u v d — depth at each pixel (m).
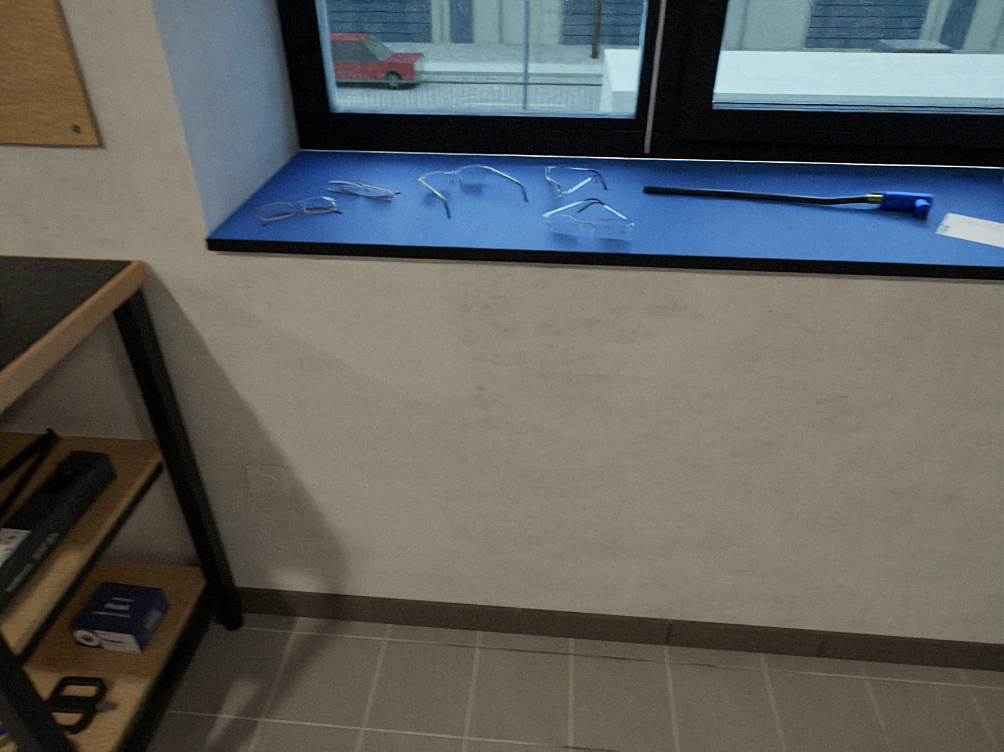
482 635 1.613
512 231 1.142
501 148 1.464
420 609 1.599
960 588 1.420
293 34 1.378
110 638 1.362
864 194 1.276
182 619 1.447
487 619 1.597
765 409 1.223
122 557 1.610
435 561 1.520
